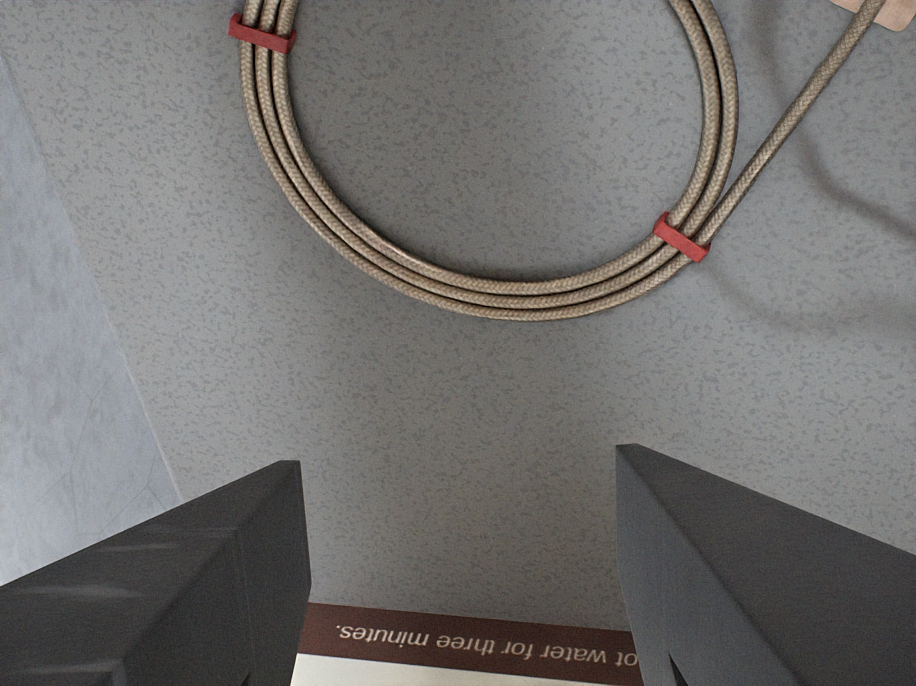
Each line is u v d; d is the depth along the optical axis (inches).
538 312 10.87
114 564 3.60
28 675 2.95
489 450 11.89
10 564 15.63
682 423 11.27
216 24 10.28
